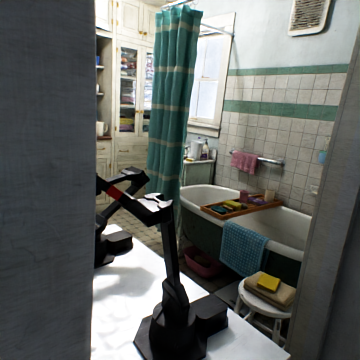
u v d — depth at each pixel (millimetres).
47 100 278
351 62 906
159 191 2297
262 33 2503
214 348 847
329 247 1006
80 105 297
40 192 295
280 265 1814
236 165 2719
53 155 294
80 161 312
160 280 1128
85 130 307
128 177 1259
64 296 344
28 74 263
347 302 1014
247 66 2644
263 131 2570
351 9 1997
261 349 862
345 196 949
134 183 1335
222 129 2927
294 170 2387
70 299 351
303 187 2345
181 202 2390
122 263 1219
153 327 821
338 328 1048
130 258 1261
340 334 1045
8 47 250
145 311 961
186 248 2542
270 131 2517
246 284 1507
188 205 2307
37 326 334
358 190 920
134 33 3156
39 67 267
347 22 2020
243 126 2727
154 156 2293
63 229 321
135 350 816
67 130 296
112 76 3121
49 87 276
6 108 260
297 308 1124
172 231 734
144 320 911
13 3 245
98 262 1195
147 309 971
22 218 292
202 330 888
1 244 287
